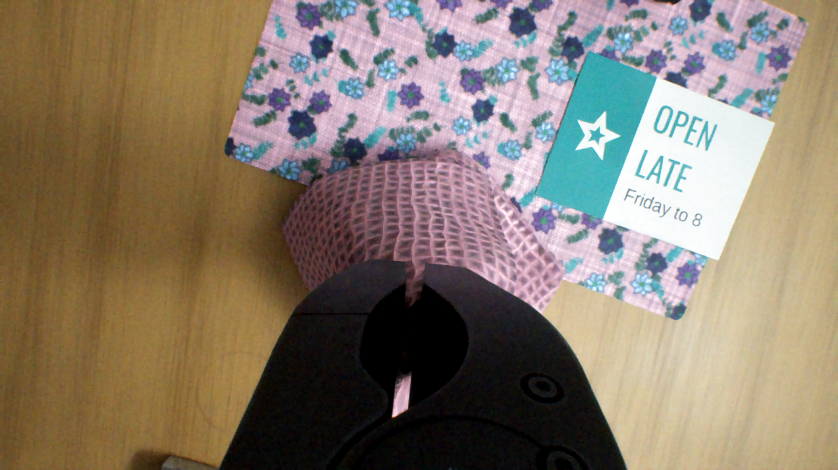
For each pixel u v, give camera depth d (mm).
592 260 323
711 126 314
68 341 313
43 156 298
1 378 314
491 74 304
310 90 300
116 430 322
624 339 333
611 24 304
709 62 311
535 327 110
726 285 332
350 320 104
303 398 80
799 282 335
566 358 98
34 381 315
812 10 312
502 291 133
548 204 317
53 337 312
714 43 309
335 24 296
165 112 298
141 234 307
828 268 335
